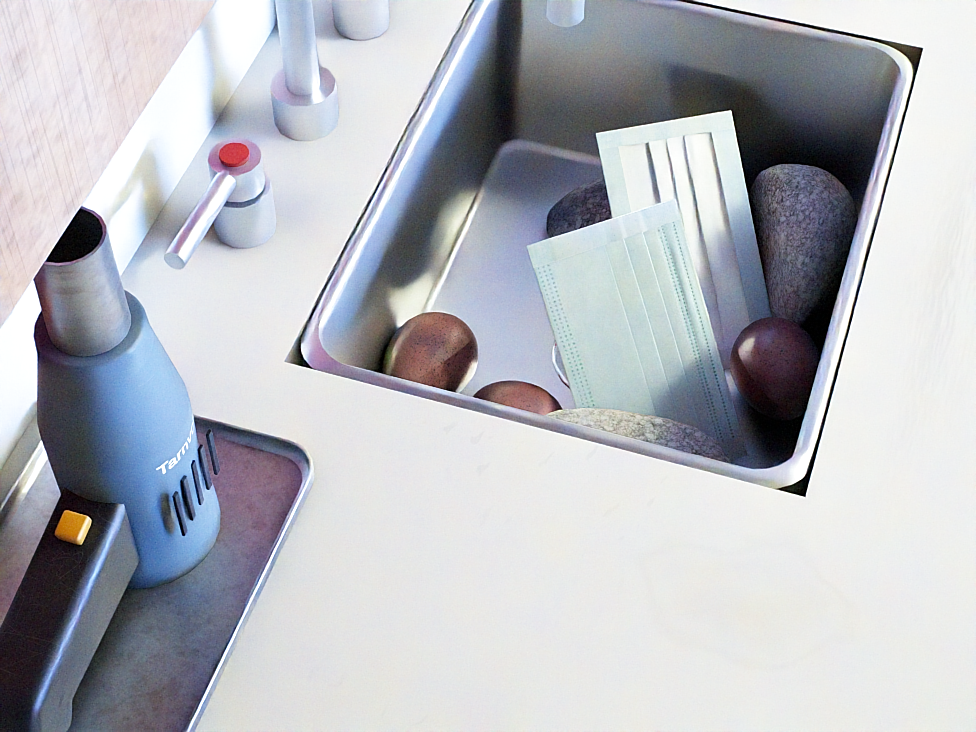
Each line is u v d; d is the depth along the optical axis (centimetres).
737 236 121.9
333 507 95.0
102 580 85.4
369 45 118.5
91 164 29.6
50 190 28.4
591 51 126.2
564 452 97.3
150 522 87.9
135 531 88.0
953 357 101.5
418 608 91.0
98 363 79.7
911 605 91.1
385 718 87.1
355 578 92.2
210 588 91.5
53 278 76.0
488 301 125.4
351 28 118.1
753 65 122.4
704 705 87.5
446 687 88.2
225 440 97.5
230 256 106.5
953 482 96.0
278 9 106.2
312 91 111.0
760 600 91.3
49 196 28.5
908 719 87.0
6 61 26.1
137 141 102.9
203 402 99.5
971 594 91.5
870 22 119.9
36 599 83.9
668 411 113.4
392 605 91.2
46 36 27.1
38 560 84.8
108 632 89.8
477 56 122.1
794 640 89.8
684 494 95.5
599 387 112.8
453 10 120.7
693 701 87.7
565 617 90.7
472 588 91.8
